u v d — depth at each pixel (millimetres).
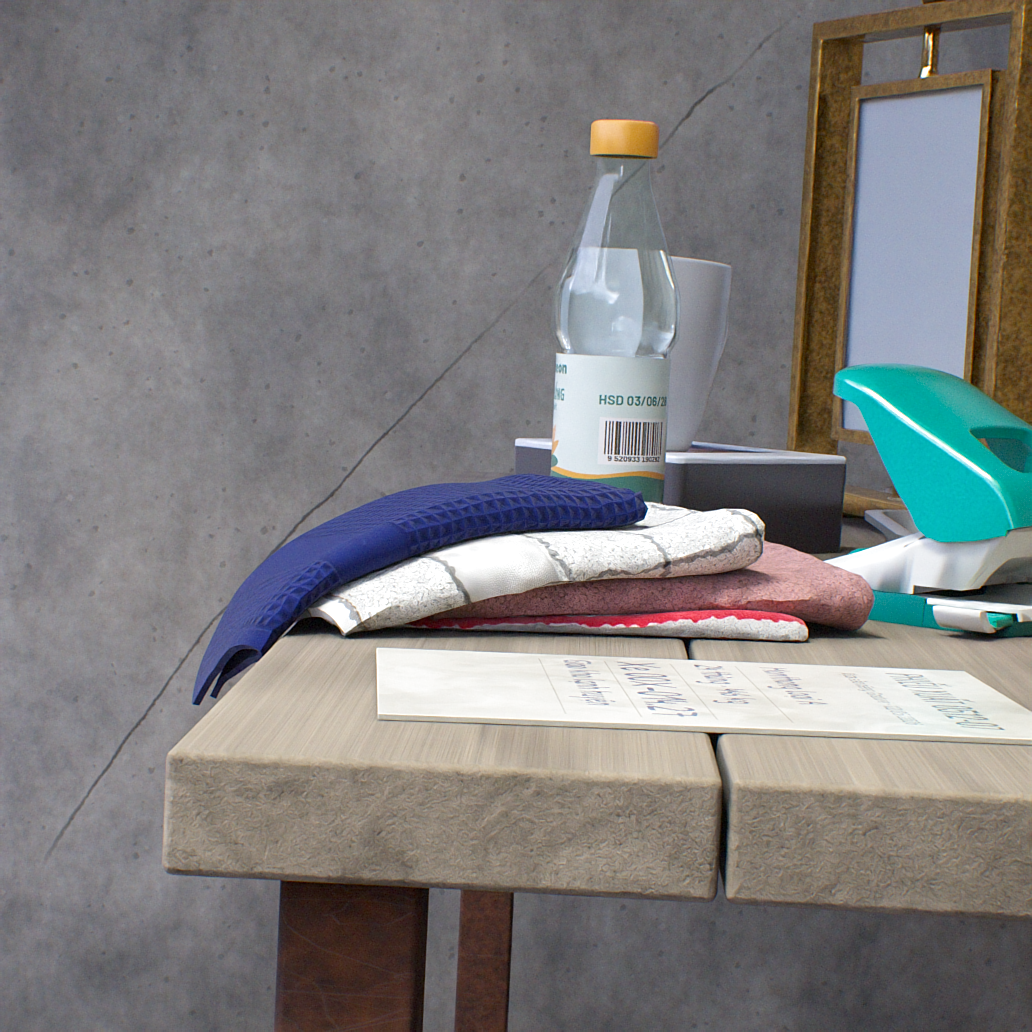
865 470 2313
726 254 2303
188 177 2314
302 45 2302
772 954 2350
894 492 1562
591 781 697
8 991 2378
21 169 2319
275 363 2325
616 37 2291
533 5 2292
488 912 1960
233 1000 2371
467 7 2294
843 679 887
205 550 2340
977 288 1472
